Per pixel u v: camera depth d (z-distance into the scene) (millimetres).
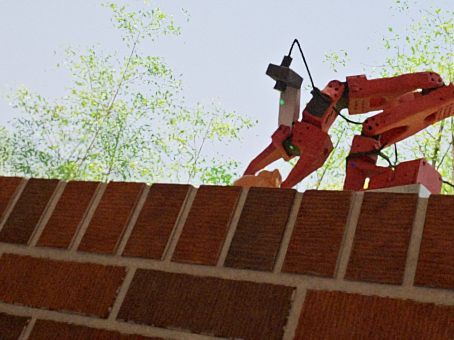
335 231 683
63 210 847
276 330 642
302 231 698
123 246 778
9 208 890
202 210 764
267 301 664
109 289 744
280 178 848
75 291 760
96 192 846
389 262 642
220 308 679
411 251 643
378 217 676
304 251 682
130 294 730
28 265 811
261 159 860
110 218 808
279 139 856
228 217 745
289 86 852
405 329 597
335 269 658
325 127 874
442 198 661
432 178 799
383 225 668
